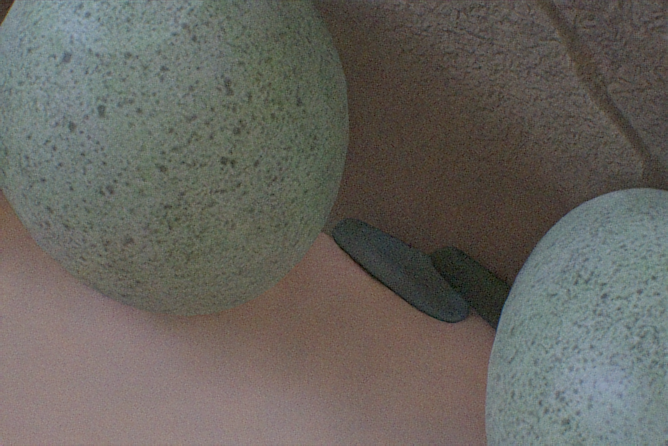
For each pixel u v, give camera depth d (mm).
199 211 259
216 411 283
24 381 274
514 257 330
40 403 271
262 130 258
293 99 261
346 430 289
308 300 321
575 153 293
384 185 330
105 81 251
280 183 263
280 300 318
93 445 266
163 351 293
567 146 292
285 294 321
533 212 314
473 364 320
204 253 265
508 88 286
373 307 326
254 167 259
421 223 336
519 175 306
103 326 294
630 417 240
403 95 302
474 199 319
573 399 246
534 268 270
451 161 312
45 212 265
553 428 247
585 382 245
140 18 251
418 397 305
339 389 299
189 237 262
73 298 298
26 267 302
